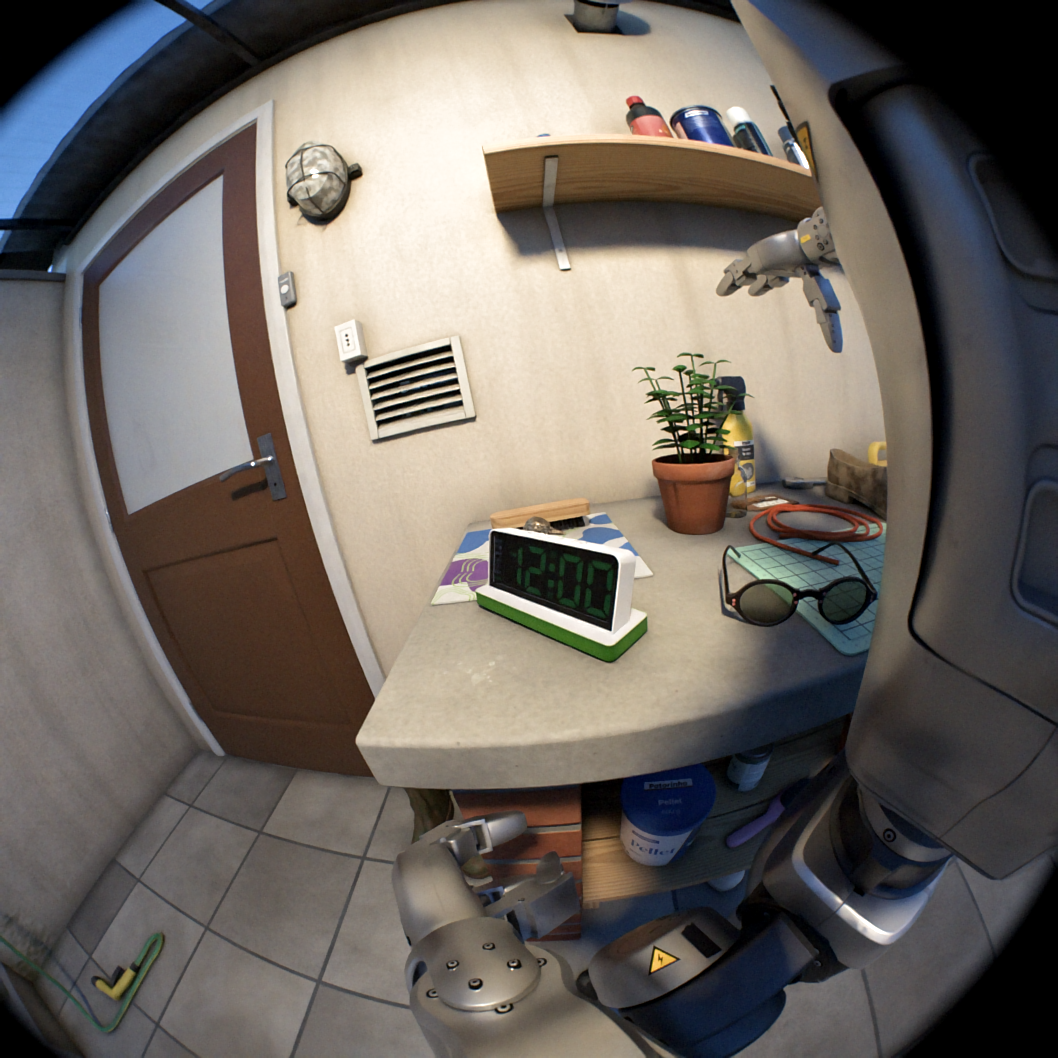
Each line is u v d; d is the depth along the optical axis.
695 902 0.500
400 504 0.738
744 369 0.553
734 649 0.225
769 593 0.274
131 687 0.994
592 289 0.549
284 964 0.446
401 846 0.825
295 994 0.370
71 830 0.495
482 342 0.611
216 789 1.026
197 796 0.982
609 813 0.564
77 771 0.632
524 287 0.563
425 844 0.184
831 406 0.534
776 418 0.573
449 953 0.083
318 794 1.026
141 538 0.876
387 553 0.779
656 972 0.102
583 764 0.206
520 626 0.328
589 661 0.260
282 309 0.601
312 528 0.786
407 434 0.687
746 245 0.450
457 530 0.743
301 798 1.008
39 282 0.433
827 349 0.491
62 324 0.624
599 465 0.665
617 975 0.116
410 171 0.481
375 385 0.652
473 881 0.701
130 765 0.872
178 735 1.160
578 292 0.555
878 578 0.225
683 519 0.441
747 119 0.223
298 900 0.642
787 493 0.526
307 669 0.942
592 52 0.271
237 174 0.470
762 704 0.178
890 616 0.056
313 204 0.468
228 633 0.946
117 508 0.854
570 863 0.344
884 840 0.062
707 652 0.232
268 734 1.089
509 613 0.333
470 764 0.216
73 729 0.680
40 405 0.624
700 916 0.129
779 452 0.596
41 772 0.484
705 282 0.504
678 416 0.394
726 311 0.518
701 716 0.185
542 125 0.408
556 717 0.215
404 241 0.547
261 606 0.888
